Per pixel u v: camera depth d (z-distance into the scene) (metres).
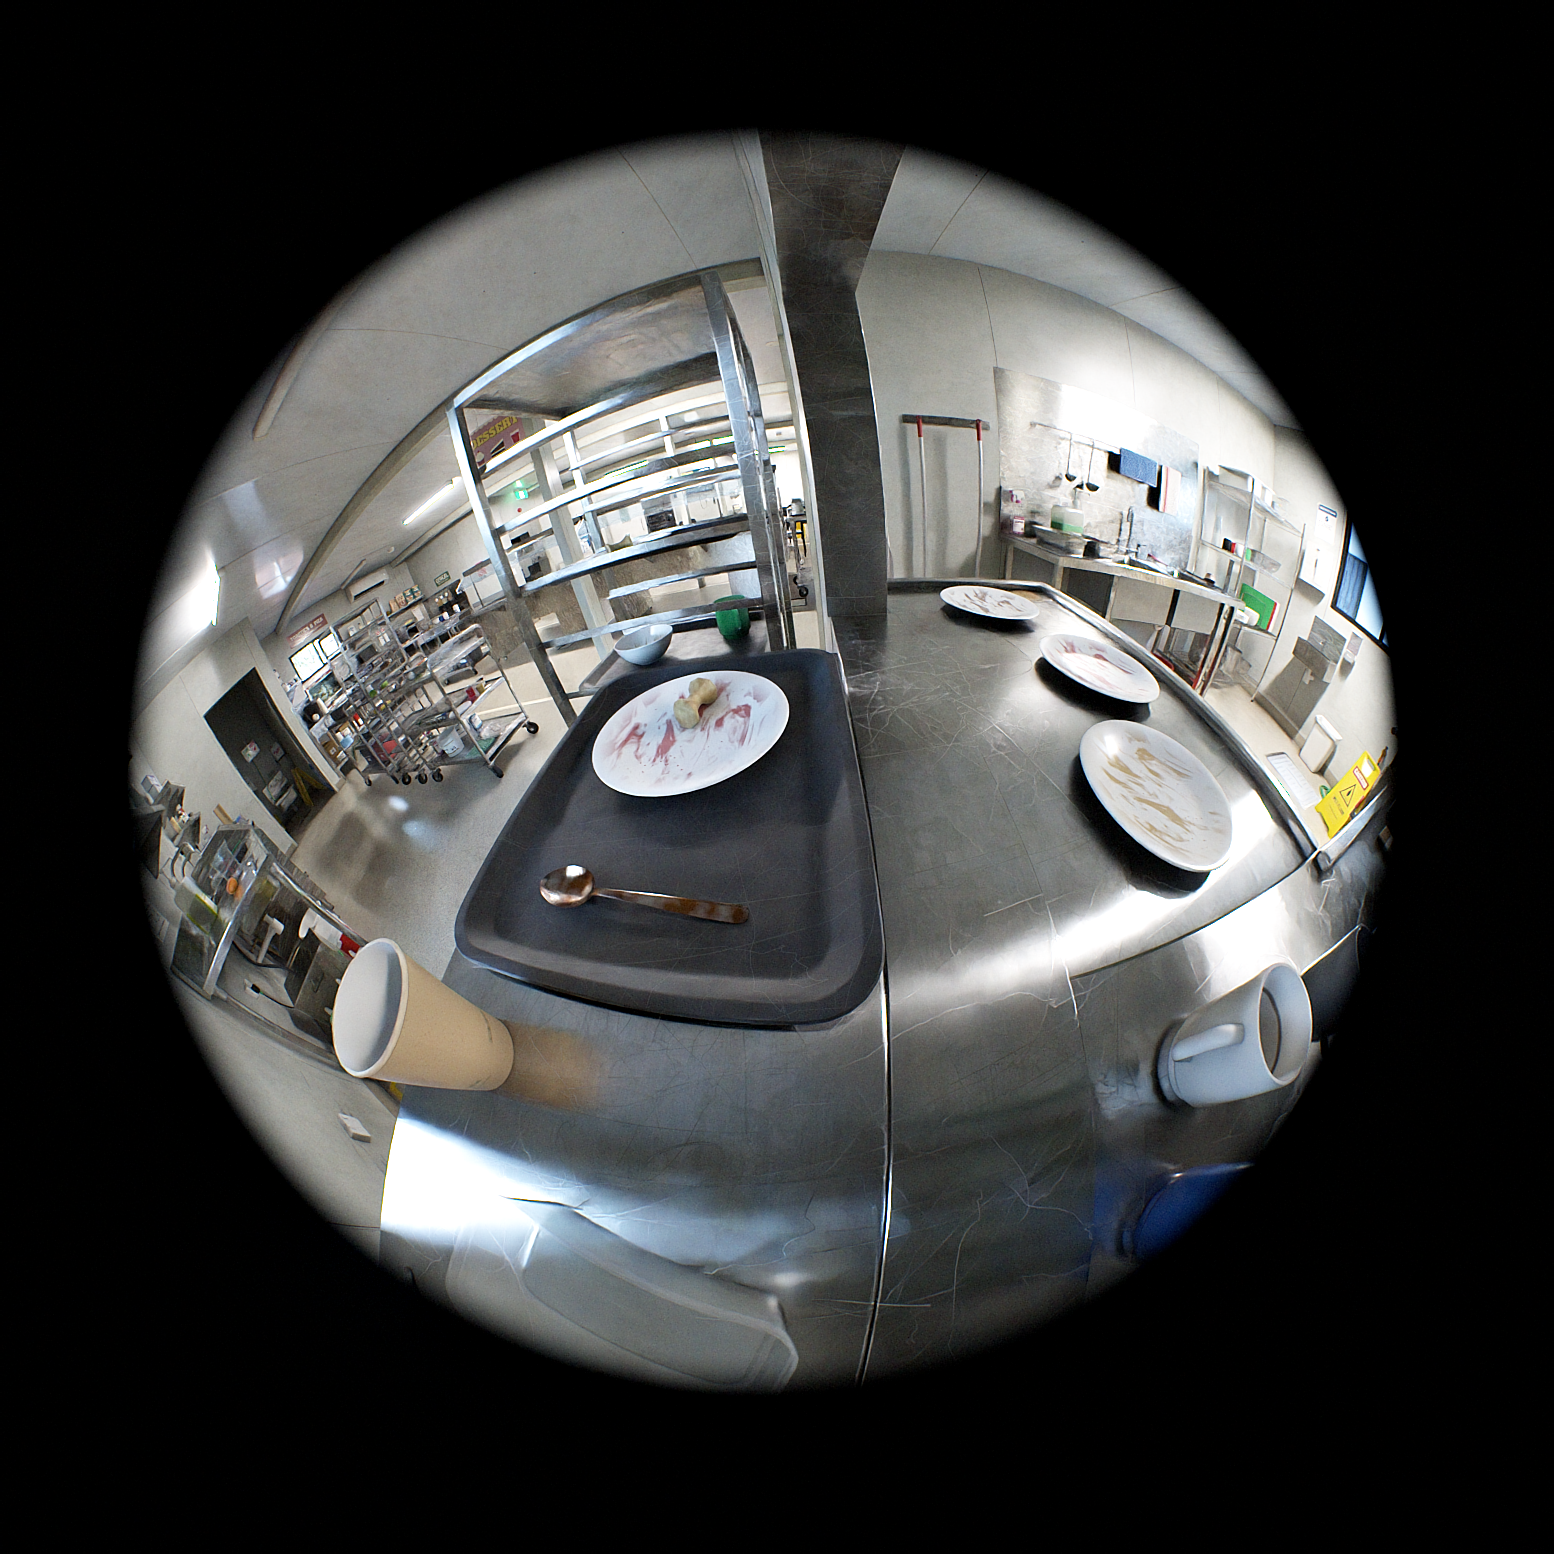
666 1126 0.136
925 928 0.209
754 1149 0.124
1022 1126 0.099
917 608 0.699
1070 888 0.220
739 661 0.505
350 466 0.938
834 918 0.224
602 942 0.232
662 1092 0.153
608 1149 0.122
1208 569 1.189
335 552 1.988
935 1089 0.133
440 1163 0.084
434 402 1.002
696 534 0.507
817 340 0.309
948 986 0.177
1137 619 1.259
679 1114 0.142
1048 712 0.384
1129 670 0.411
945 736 0.345
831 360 0.332
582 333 0.256
